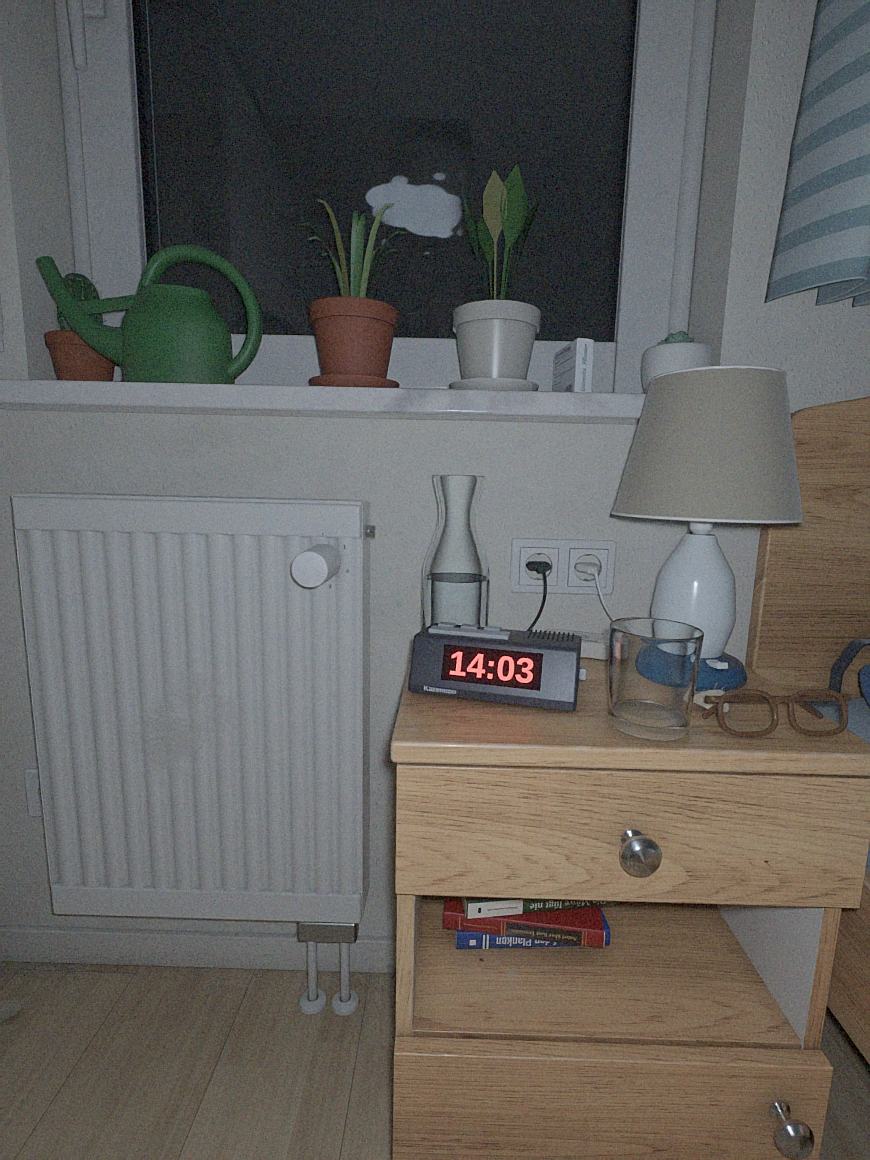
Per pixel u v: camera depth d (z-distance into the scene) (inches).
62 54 32.98
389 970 36.83
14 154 30.09
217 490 32.37
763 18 28.23
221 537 28.72
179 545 28.98
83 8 30.37
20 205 30.59
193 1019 33.47
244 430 31.81
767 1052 21.41
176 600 29.40
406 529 32.60
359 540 28.83
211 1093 29.46
